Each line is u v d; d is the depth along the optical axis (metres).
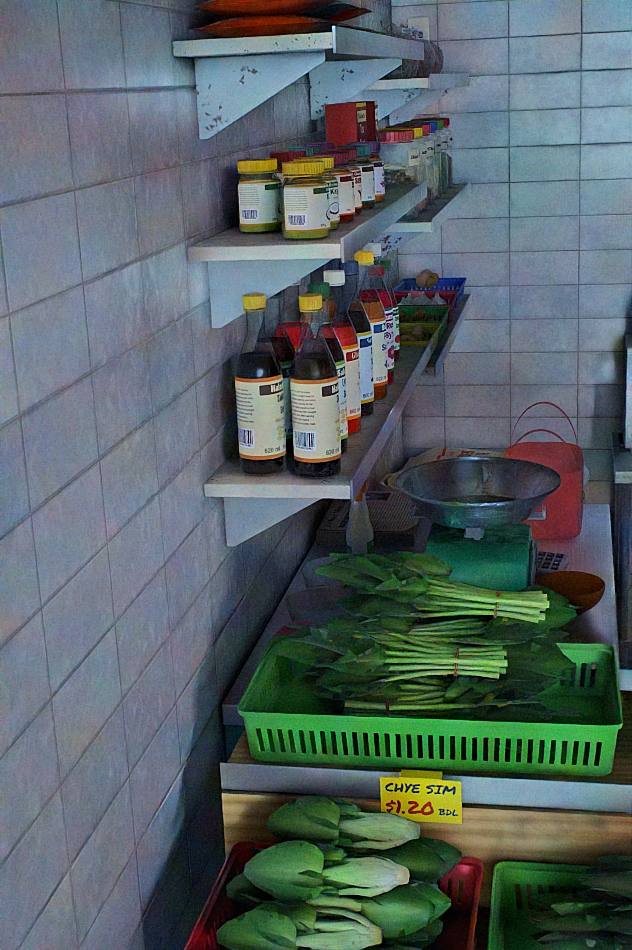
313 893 1.453
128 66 1.594
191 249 1.833
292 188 1.822
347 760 1.657
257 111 2.232
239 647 2.149
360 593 1.660
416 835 1.531
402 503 2.844
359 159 2.397
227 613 2.072
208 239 1.916
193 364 1.876
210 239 1.915
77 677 1.450
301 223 1.830
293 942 1.434
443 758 1.635
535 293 3.939
